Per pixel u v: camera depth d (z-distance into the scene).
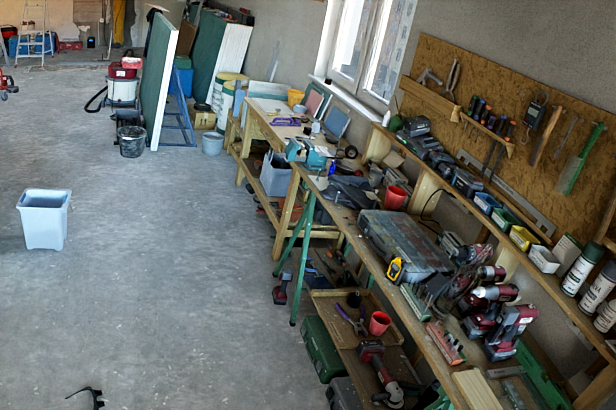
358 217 1.947
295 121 3.209
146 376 2.337
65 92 5.884
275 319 2.753
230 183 4.073
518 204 1.567
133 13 8.326
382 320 2.338
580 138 1.224
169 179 4.016
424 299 1.599
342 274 2.737
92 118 5.099
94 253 3.083
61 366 2.330
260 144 4.442
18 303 2.649
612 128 1.105
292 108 3.483
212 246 3.273
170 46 3.746
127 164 4.184
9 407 2.105
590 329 1.131
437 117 2.022
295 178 2.782
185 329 2.619
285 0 3.832
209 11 5.728
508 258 1.560
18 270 2.878
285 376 2.420
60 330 2.520
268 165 3.309
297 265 2.757
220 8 5.798
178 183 3.971
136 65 4.978
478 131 1.747
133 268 2.996
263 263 3.178
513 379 1.330
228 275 3.035
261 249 3.308
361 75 2.896
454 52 1.801
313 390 2.362
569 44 1.239
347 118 2.957
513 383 1.281
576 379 1.249
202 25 5.903
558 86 1.313
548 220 1.410
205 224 3.490
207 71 5.462
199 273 3.021
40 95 5.739
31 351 2.383
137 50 8.528
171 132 4.923
